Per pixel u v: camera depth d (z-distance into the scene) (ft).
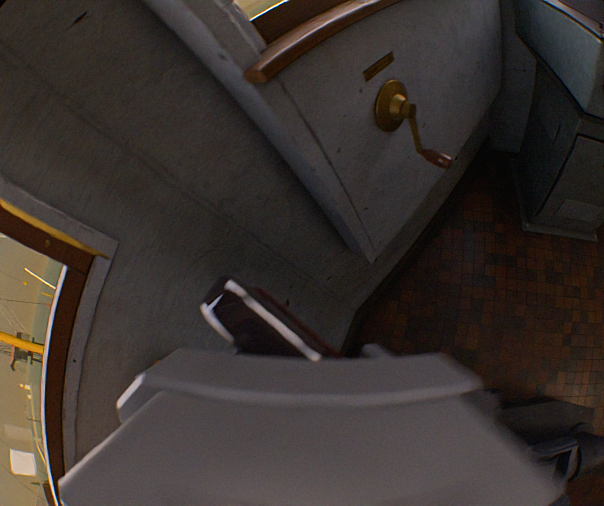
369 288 3.014
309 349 0.353
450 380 0.165
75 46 0.280
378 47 0.730
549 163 1.728
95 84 0.426
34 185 0.391
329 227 1.714
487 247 2.908
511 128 2.640
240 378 0.179
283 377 0.187
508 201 2.912
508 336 2.352
